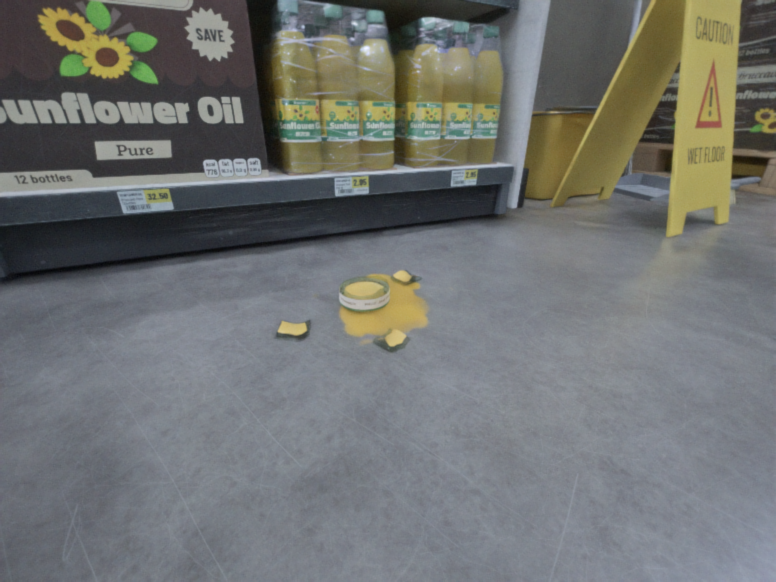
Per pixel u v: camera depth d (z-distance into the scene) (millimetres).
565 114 1038
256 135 629
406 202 822
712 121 828
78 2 480
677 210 812
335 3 802
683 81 756
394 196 803
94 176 559
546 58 1379
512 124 875
